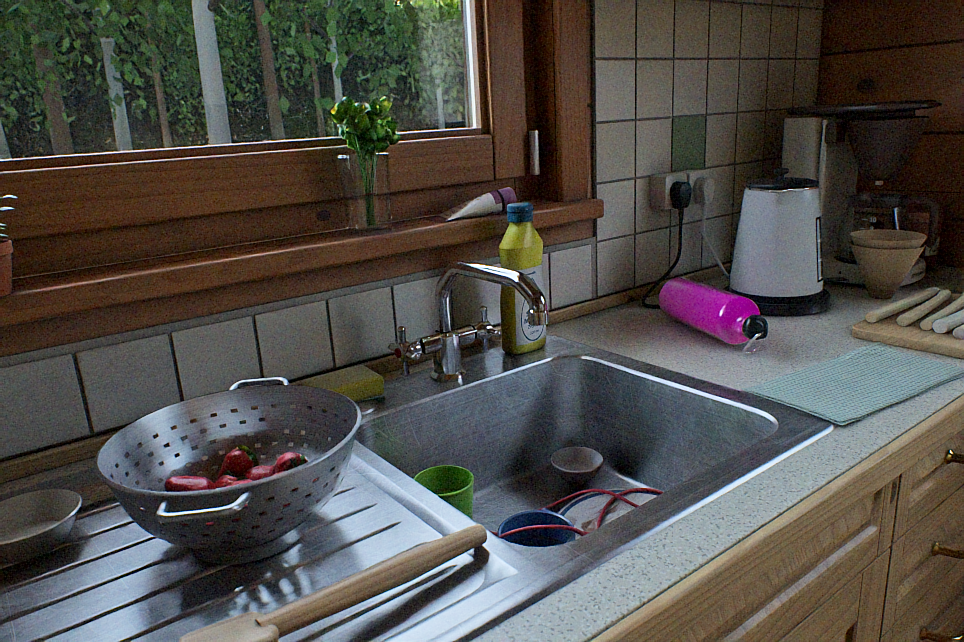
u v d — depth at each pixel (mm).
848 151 1441
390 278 1041
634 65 1254
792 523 632
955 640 1010
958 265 1478
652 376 973
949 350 987
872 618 897
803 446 757
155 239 885
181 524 551
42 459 794
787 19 1503
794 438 770
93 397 825
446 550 578
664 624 536
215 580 596
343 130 962
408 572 552
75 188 805
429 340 973
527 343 1086
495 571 579
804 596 761
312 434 726
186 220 903
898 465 757
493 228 1082
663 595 541
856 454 736
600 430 1066
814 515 656
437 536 640
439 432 959
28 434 792
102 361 823
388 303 1043
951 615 1107
